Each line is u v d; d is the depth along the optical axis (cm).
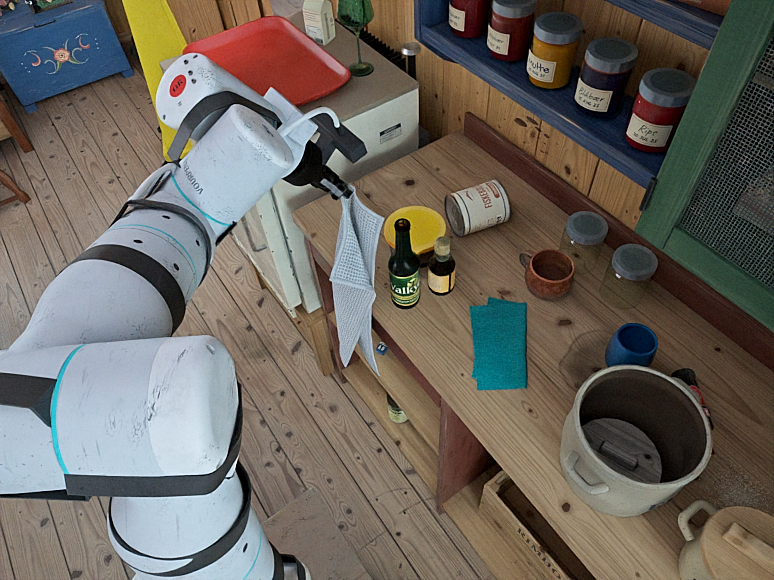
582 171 124.9
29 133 305.7
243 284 235.3
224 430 39.9
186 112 67.8
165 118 69.6
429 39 119.9
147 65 237.7
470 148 149.4
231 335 219.9
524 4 103.8
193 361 37.2
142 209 58.3
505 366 108.7
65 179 281.0
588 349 110.6
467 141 151.2
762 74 52.7
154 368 36.8
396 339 115.3
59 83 315.8
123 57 326.7
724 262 65.5
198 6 270.0
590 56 92.9
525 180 139.9
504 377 107.3
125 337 45.5
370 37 162.3
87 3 300.6
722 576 73.9
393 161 155.9
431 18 120.4
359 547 170.8
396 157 155.6
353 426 194.8
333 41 156.2
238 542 46.9
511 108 134.3
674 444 91.9
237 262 242.9
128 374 36.5
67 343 41.0
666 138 90.3
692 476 77.8
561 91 105.5
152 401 35.8
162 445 35.9
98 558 171.8
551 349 110.9
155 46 233.5
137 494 38.2
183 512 41.3
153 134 300.8
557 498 93.5
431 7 118.5
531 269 114.5
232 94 68.8
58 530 177.4
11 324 227.4
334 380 206.0
